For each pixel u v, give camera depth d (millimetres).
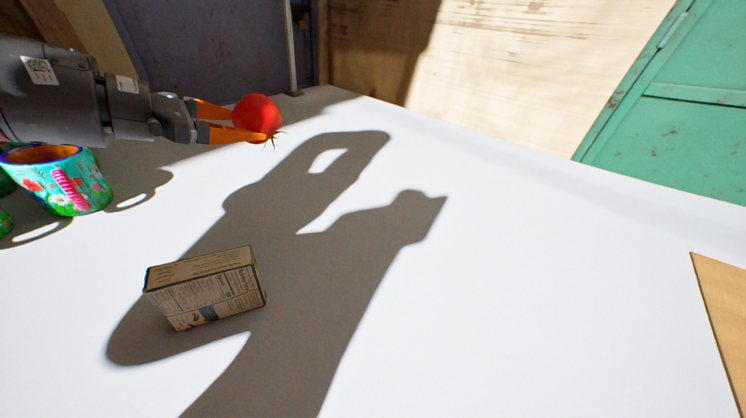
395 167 700
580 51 1033
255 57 1393
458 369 325
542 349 352
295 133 817
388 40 1439
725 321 409
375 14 1417
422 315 377
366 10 1436
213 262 310
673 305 426
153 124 259
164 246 438
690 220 609
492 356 340
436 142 844
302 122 889
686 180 1078
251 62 1387
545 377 326
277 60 1499
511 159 791
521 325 376
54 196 443
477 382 315
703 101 965
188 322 327
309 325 353
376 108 1055
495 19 1134
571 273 459
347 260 445
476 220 553
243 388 293
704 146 1016
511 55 1156
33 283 375
